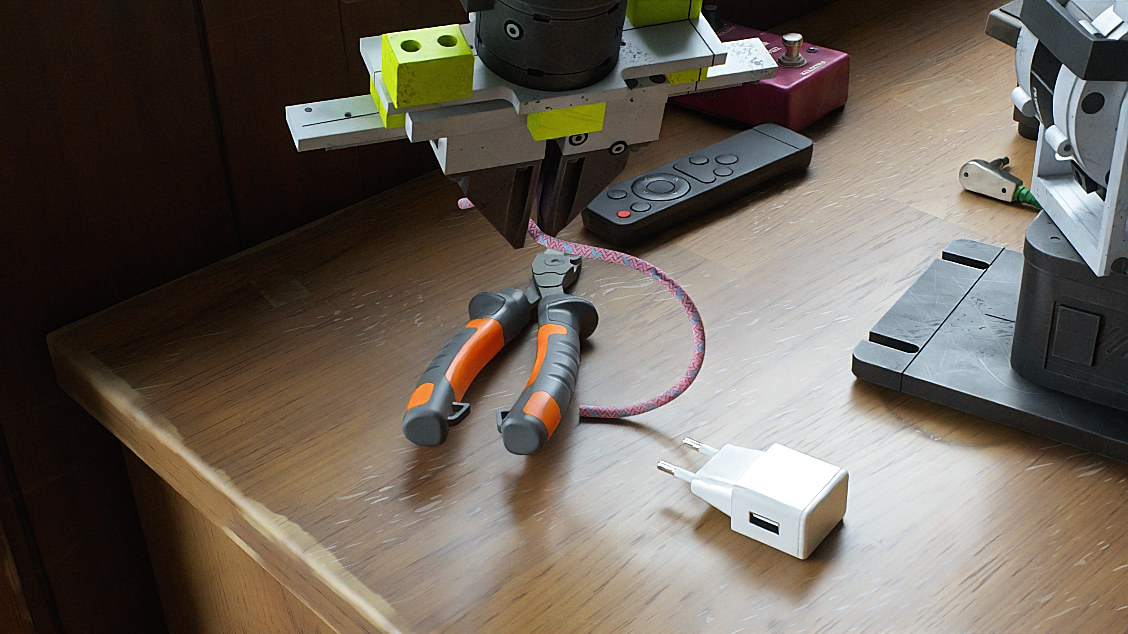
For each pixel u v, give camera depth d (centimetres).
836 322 72.3
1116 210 57.6
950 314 69.6
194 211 78.3
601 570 58.0
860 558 57.9
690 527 59.9
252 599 72.6
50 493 78.8
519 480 62.9
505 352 71.3
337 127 56.9
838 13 106.5
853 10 106.9
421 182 86.8
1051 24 57.4
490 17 55.4
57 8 69.0
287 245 81.1
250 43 76.8
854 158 87.0
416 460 64.4
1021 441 63.7
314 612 61.2
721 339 71.4
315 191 83.3
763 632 54.8
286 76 79.0
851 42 101.9
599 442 65.0
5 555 75.3
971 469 62.3
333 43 80.3
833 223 80.6
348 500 62.3
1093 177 57.6
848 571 57.3
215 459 65.1
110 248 75.7
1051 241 62.1
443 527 60.6
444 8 84.6
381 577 58.2
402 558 59.1
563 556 58.8
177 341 73.4
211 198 78.7
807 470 58.8
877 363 66.5
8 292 72.8
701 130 91.1
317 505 62.1
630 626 55.3
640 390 68.1
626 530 59.9
